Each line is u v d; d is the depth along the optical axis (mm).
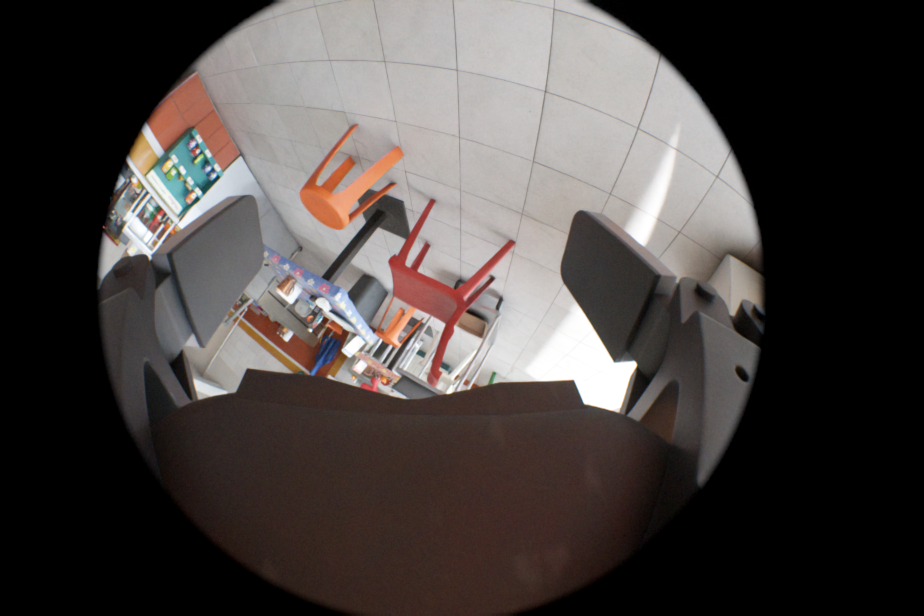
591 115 834
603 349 2019
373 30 914
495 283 2120
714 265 933
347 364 5529
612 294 62
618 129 814
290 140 1915
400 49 962
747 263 781
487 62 866
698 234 897
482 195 1481
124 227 1636
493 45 793
